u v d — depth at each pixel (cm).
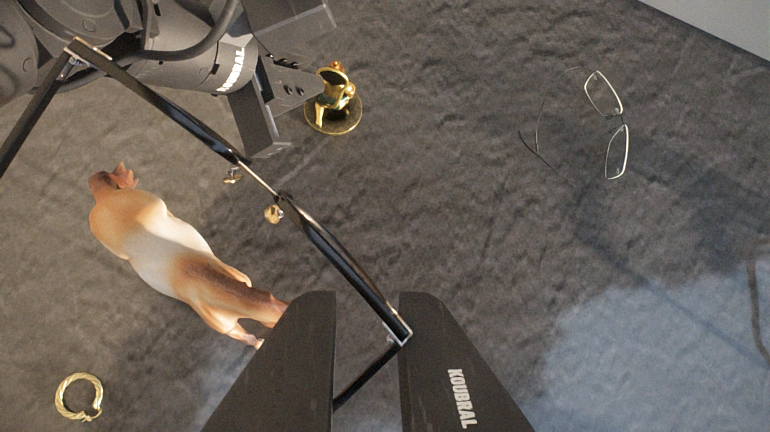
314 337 17.1
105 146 51.3
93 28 25.7
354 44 57.8
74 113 52.0
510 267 52.0
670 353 51.2
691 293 53.3
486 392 15.6
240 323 47.7
